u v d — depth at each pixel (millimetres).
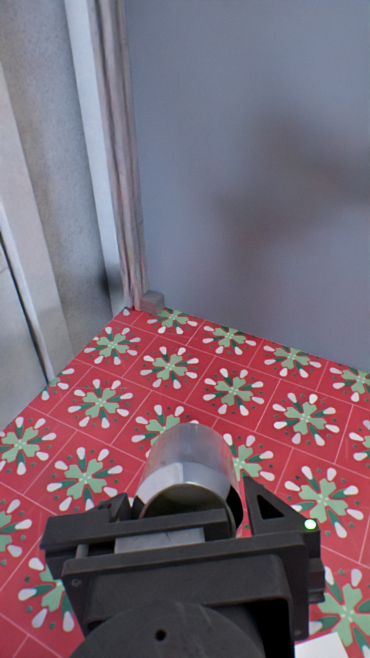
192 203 586
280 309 623
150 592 178
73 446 536
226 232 589
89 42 656
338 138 454
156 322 704
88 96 712
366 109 426
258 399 585
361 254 518
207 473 252
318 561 223
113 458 523
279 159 496
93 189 826
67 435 547
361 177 466
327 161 473
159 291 718
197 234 613
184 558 186
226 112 493
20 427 557
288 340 651
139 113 544
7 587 419
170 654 109
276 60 438
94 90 701
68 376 621
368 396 586
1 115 586
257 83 459
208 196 569
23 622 397
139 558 189
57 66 672
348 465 511
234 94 477
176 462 258
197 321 705
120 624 118
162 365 634
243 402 582
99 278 950
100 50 488
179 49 475
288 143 481
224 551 186
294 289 592
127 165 568
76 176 787
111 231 870
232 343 666
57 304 815
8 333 754
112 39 473
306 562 190
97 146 763
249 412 570
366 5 378
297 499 481
